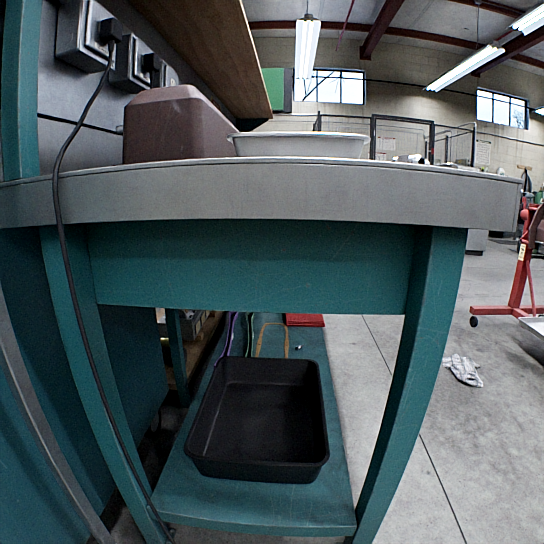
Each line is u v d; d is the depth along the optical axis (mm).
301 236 382
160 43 680
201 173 279
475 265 3446
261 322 1468
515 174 5857
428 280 335
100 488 558
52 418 446
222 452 703
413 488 768
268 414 848
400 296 397
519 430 914
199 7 558
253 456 694
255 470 593
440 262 327
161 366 972
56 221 290
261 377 989
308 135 292
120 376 705
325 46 5431
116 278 418
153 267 409
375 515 482
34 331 423
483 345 1578
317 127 4215
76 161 450
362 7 4011
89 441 548
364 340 1717
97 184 288
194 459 597
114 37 364
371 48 4964
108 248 405
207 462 594
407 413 396
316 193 278
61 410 474
